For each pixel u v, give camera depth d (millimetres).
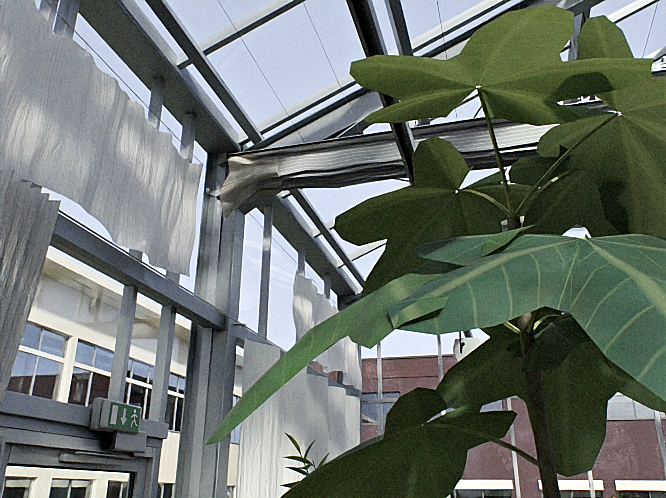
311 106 3706
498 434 568
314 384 4412
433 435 537
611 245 368
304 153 3318
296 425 3871
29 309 1706
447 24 3624
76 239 2211
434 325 301
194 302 3011
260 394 367
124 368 2530
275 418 3476
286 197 4425
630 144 483
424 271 423
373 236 580
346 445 5153
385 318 325
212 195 3661
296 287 4408
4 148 1902
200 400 3189
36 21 2039
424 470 575
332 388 4871
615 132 483
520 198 609
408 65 400
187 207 2948
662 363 252
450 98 452
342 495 504
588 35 416
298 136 3646
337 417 4818
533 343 448
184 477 3074
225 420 373
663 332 267
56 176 2033
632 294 295
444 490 603
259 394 367
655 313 279
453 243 407
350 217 553
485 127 3077
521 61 394
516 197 608
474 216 618
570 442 599
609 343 270
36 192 1750
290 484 688
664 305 284
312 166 3280
